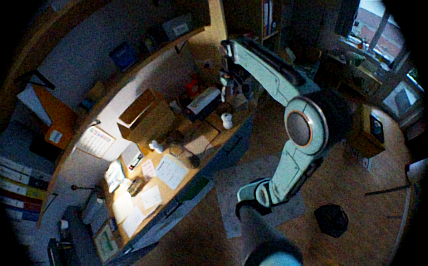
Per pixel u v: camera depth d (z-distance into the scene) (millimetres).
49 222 373
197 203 1321
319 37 1324
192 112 727
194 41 660
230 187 619
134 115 702
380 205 530
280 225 986
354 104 1273
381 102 962
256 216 169
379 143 601
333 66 1285
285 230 943
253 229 111
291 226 943
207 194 1347
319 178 1070
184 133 751
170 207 682
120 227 544
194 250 1055
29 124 200
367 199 679
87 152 587
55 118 251
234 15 644
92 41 311
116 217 578
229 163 1101
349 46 954
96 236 529
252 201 399
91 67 386
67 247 308
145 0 343
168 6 446
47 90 241
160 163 690
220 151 734
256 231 100
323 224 793
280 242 64
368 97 1010
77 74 344
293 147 138
